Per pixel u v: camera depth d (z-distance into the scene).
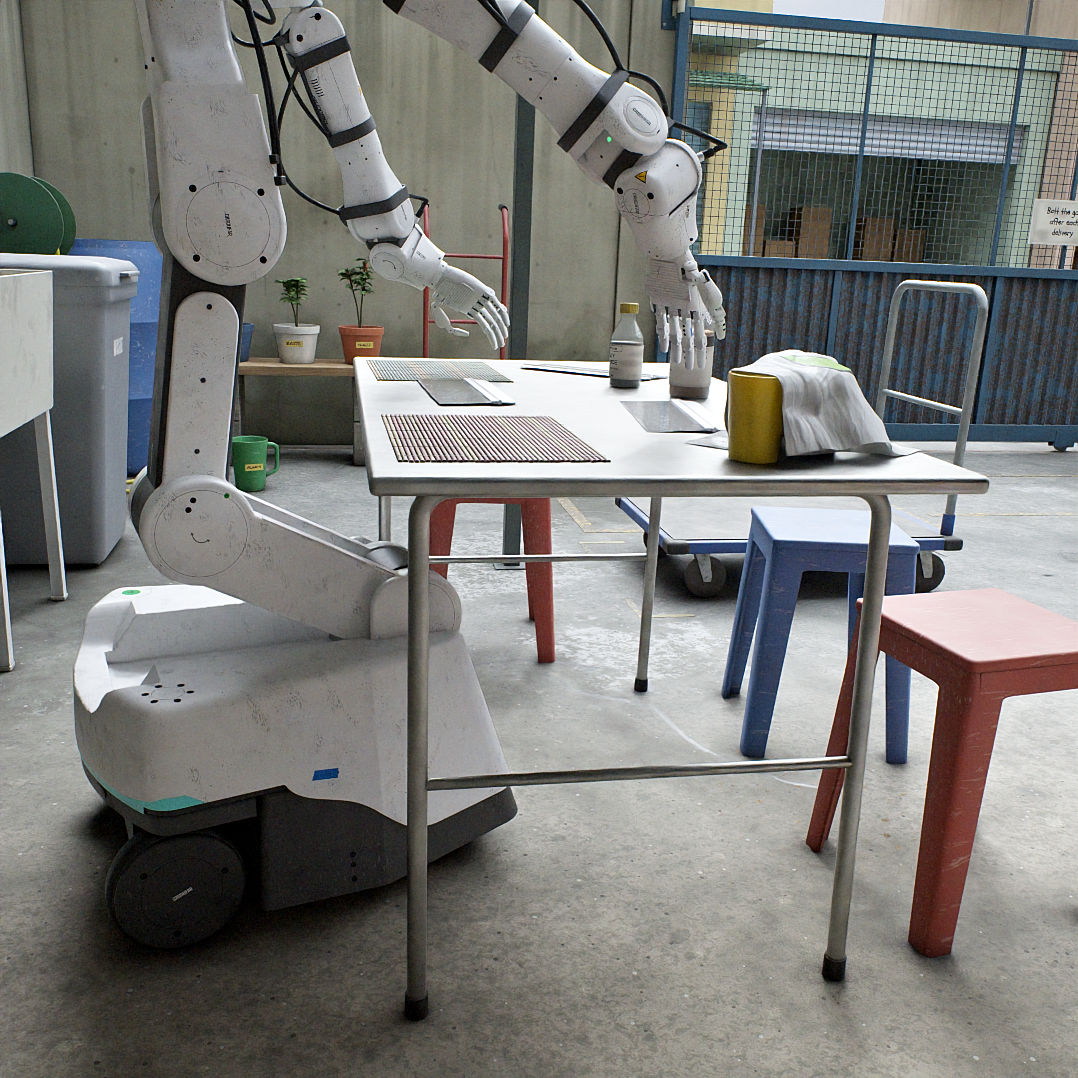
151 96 1.448
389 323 5.102
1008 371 5.682
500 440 1.295
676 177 1.289
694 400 1.747
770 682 2.091
